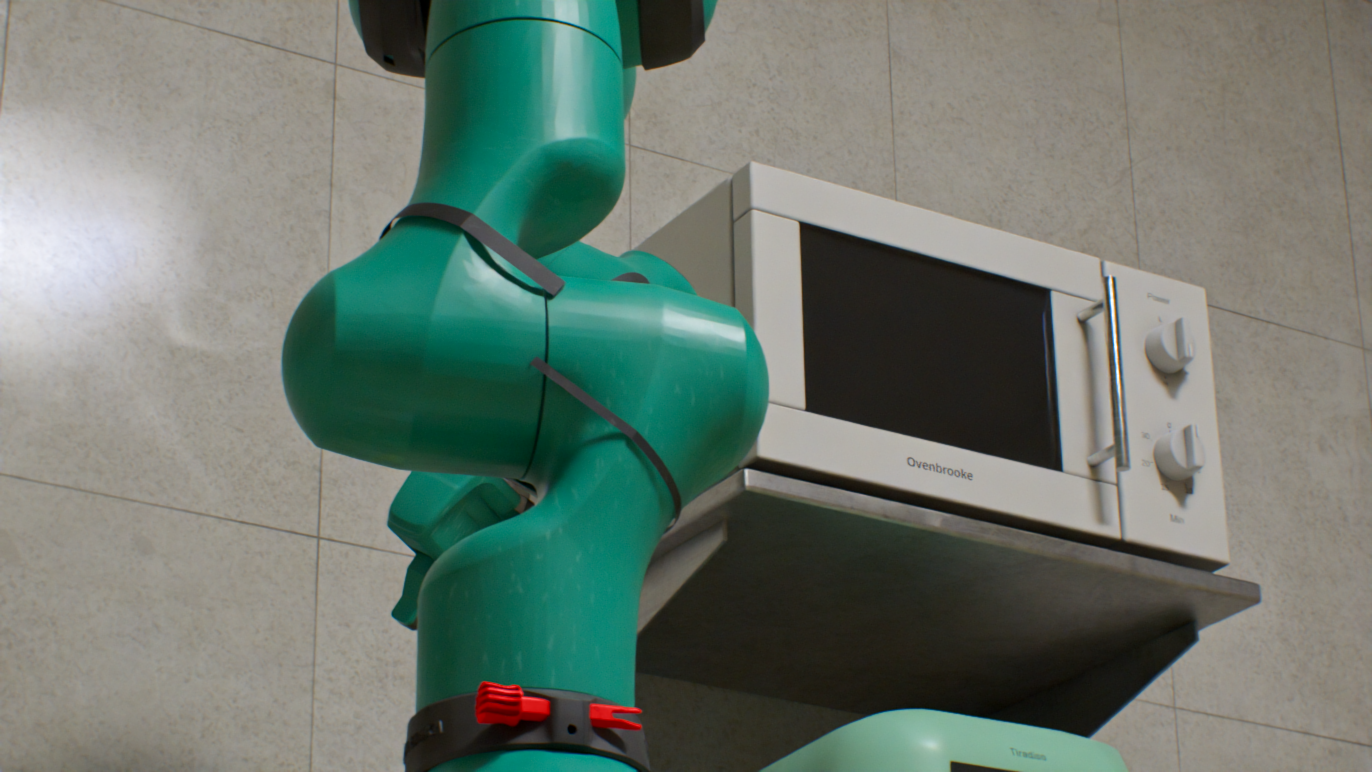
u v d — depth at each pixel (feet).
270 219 8.954
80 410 8.421
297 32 9.240
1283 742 10.244
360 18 6.209
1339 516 10.760
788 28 10.259
